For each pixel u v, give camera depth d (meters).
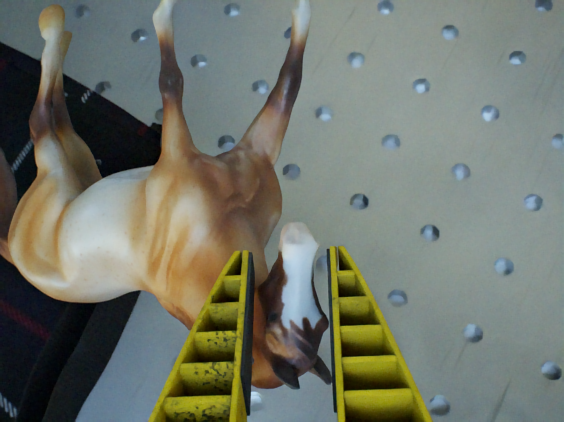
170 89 0.324
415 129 0.599
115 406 0.539
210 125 0.612
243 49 0.635
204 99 0.621
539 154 0.585
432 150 0.592
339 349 0.241
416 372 0.534
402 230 0.571
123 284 0.342
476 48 0.621
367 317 0.261
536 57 0.615
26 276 0.358
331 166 0.593
